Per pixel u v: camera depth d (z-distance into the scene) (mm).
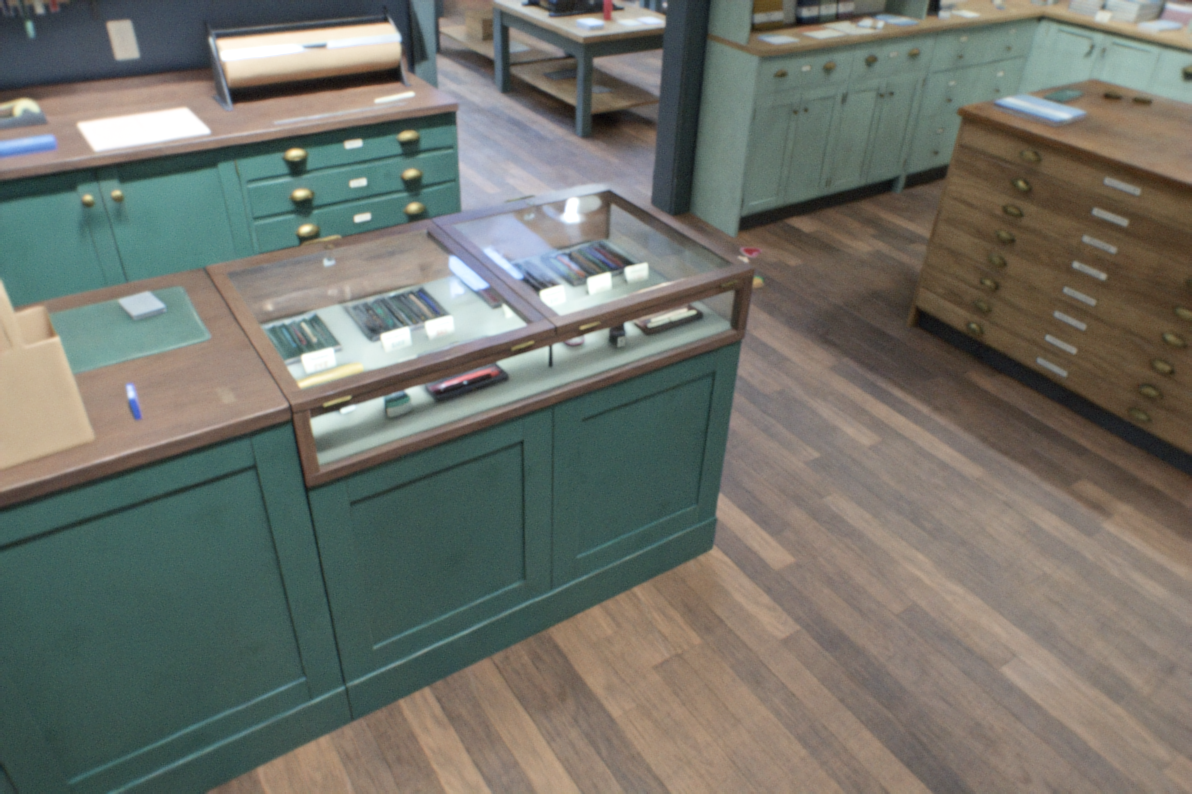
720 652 2297
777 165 4342
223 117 2903
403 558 1937
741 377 3372
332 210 3093
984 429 3151
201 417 1530
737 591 2473
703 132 4383
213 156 2787
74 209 2649
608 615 2387
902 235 4513
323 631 1901
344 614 1911
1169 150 2900
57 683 1606
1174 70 4442
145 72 2975
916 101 4677
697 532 2512
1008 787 2011
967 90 4872
